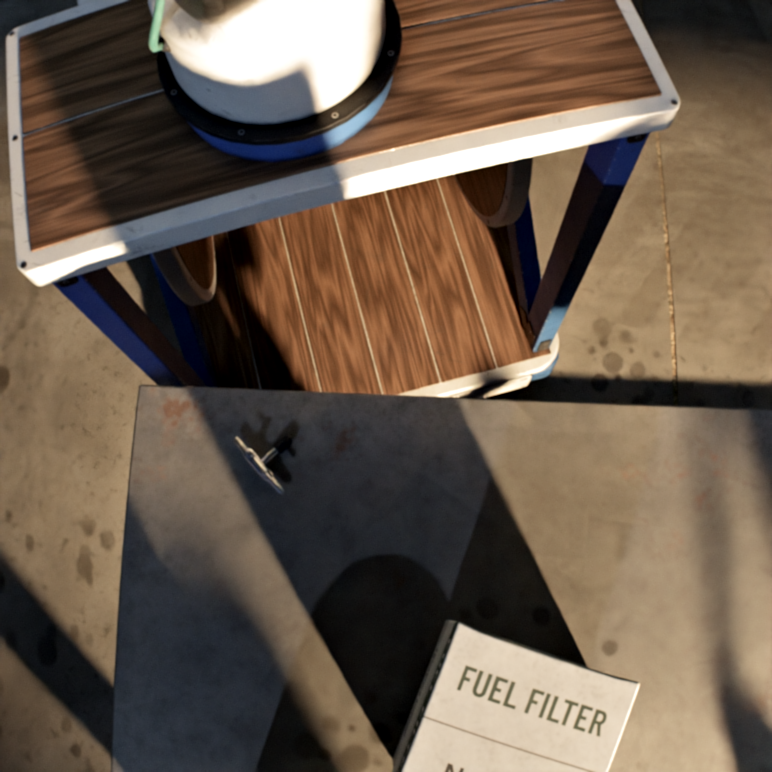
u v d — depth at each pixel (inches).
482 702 14.79
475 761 14.50
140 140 23.82
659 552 20.47
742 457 21.05
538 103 23.95
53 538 53.40
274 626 20.12
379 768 19.19
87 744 49.80
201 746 19.33
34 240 23.04
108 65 24.61
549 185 59.61
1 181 60.58
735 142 60.62
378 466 21.13
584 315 57.01
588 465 21.07
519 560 20.48
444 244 51.81
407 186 52.88
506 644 15.07
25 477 54.49
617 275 57.75
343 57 20.98
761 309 57.03
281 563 20.53
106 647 51.52
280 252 51.81
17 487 54.31
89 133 23.95
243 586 20.38
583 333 56.68
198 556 20.58
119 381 56.19
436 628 20.08
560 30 24.68
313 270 51.46
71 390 56.06
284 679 19.78
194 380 41.60
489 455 21.17
